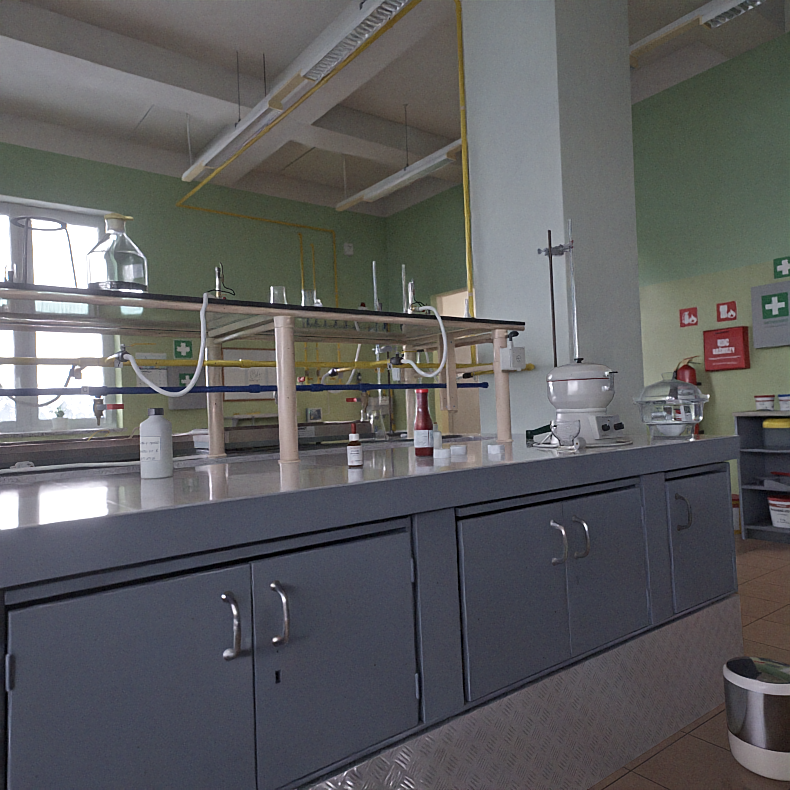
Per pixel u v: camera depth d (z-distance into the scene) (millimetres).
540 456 1704
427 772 1380
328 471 1533
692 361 5209
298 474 1491
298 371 7576
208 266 6963
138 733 1029
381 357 8340
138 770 1027
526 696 1580
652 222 5467
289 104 5316
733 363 4877
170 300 1705
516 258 3160
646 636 1907
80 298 1568
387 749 1328
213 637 1108
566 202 2952
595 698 1744
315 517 1213
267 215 7429
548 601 1648
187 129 6300
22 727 935
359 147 6218
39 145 6036
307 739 1209
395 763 1330
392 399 8417
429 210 7778
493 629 1522
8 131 5893
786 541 4361
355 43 3728
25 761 936
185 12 4520
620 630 1830
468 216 3390
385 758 1315
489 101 3291
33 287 1513
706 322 5115
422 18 4242
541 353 3044
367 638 1302
